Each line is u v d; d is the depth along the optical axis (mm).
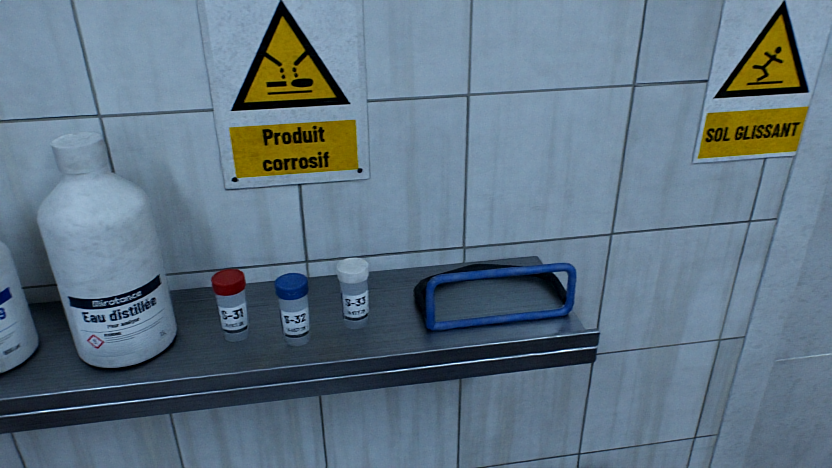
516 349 699
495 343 692
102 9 667
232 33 693
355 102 748
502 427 1028
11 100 692
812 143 876
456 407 993
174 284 821
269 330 747
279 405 936
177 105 722
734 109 835
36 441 895
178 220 784
